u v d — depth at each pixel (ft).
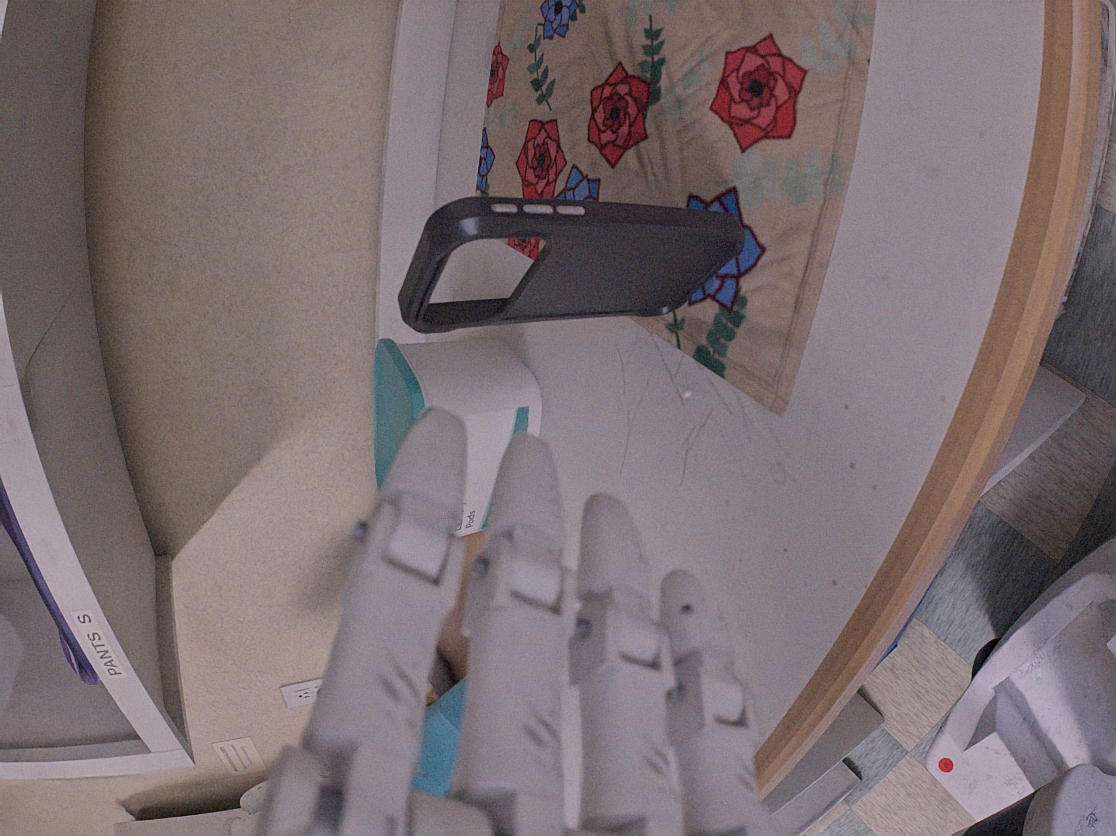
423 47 1.753
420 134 1.927
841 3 0.623
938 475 0.670
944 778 2.110
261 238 1.884
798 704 0.925
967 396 0.619
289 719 3.160
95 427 1.558
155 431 1.987
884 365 0.727
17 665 0.173
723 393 1.014
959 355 0.622
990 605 2.969
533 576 0.305
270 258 1.938
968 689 2.174
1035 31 0.393
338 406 2.381
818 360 0.827
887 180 0.662
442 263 0.688
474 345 1.678
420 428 0.350
